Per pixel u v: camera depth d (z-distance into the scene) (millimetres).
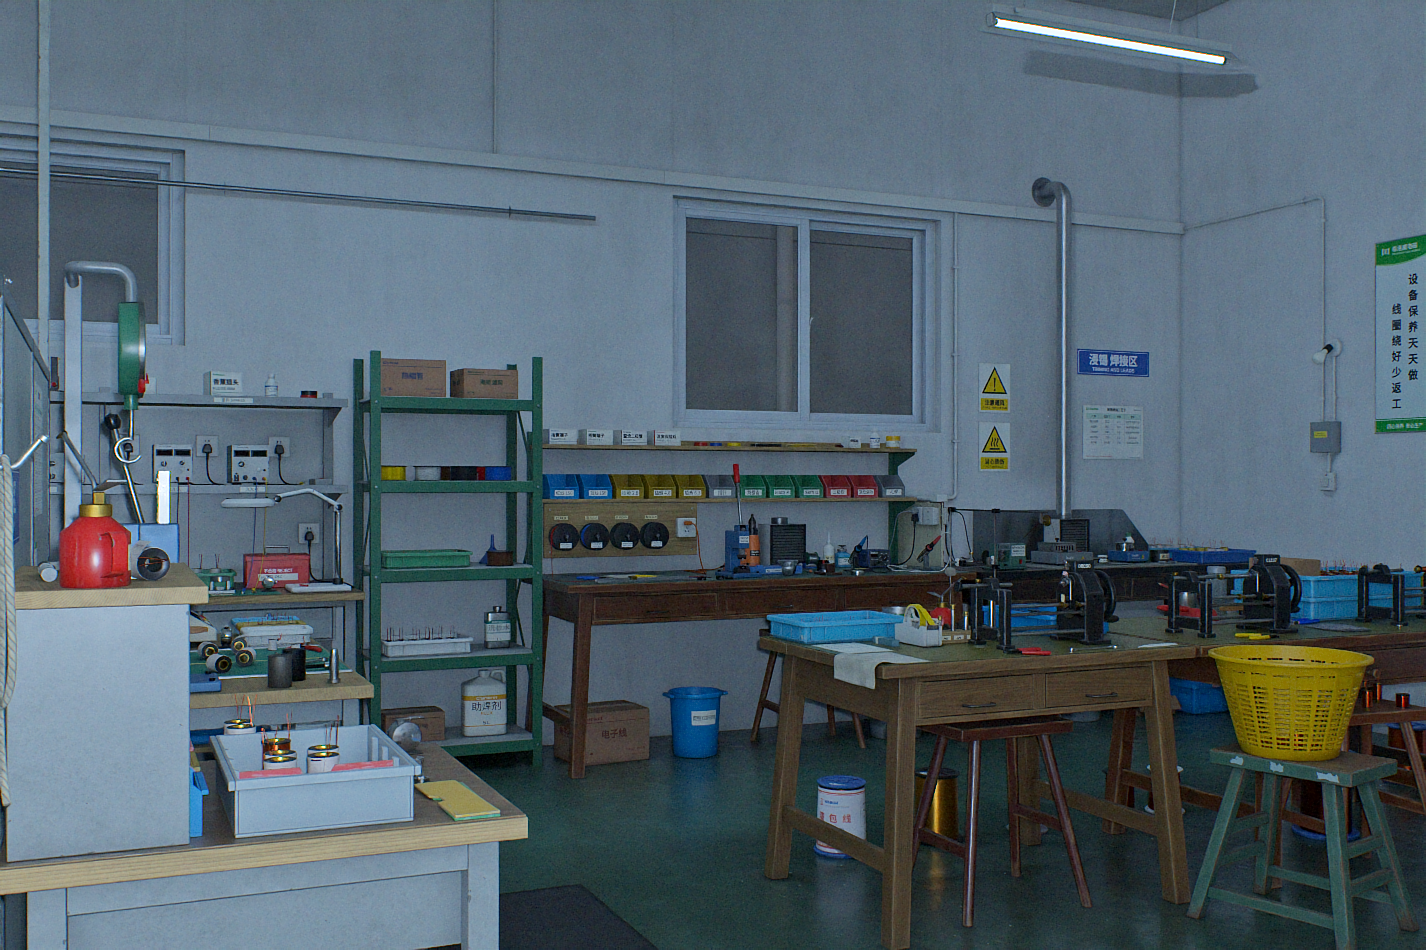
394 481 5494
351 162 5853
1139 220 7559
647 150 6408
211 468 5584
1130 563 6760
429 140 5990
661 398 6439
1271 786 3878
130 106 5496
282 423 5698
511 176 6141
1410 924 3645
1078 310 7438
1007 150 7245
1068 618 4017
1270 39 7132
